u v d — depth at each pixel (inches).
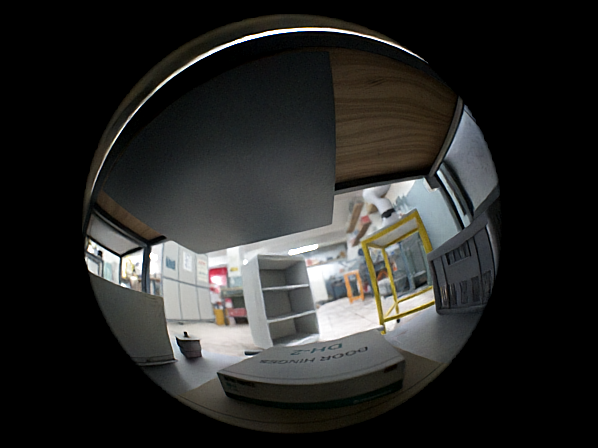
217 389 4.67
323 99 7.28
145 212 11.96
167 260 94.65
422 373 2.37
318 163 12.50
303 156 11.60
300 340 43.96
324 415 2.37
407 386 2.15
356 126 15.27
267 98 6.82
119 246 25.42
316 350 8.84
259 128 8.69
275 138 9.68
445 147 14.19
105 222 14.40
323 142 10.57
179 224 15.88
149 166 7.81
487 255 3.69
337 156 19.70
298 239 310.25
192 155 8.92
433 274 12.07
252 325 46.86
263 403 3.65
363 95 11.17
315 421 1.97
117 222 17.38
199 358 12.55
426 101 9.37
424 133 14.85
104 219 13.26
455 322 5.50
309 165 12.57
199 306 114.82
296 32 4.51
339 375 4.24
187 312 95.60
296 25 3.34
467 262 6.44
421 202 72.30
